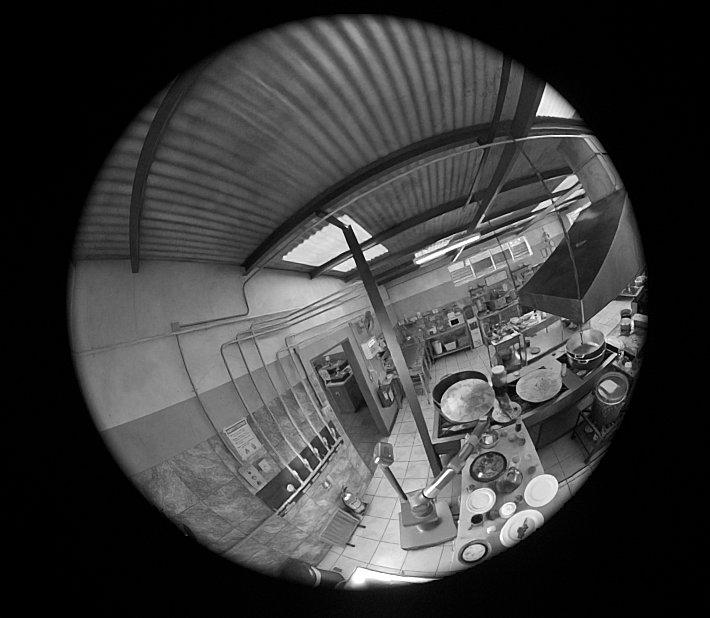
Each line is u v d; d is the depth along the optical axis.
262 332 1.322
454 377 1.713
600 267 0.228
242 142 0.394
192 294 0.870
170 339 0.637
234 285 1.240
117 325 0.294
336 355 6.748
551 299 0.580
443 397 1.312
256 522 0.342
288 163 0.620
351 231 1.295
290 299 1.820
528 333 2.094
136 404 0.262
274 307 1.581
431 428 2.234
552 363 1.092
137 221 0.267
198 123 0.189
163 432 0.334
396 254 2.779
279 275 1.785
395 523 0.716
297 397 1.347
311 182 0.815
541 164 0.704
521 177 1.008
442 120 0.491
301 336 1.767
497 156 0.750
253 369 1.140
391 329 1.250
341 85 0.284
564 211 2.246
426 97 0.351
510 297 4.008
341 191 0.928
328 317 2.336
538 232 3.248
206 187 0.494
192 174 0.378
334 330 2.345
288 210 0.993
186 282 0.839
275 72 0.150
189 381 0.659
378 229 1.730
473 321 4.305
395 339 1.245
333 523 0.701
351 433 2.884
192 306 0.851
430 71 0.197
